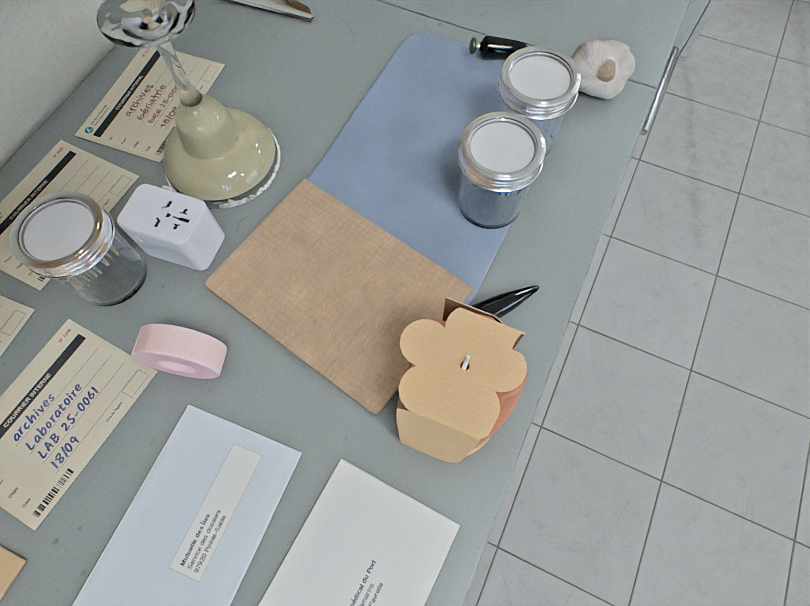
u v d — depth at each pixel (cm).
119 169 55.4
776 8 188.2
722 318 142.5
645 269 148.5
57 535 41.7
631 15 63.7
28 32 54.4
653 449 129.2
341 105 58.7
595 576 118.5
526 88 47.6
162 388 46.2
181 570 40.4
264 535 41.5
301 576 40.1
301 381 46.3
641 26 62.9
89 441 44.5
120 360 47.2
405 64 60.5
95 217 42.6
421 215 52.6
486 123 45.9
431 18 64.0
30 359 47.4
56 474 43.5
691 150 164.5
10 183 55.0
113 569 40.5
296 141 56.8
